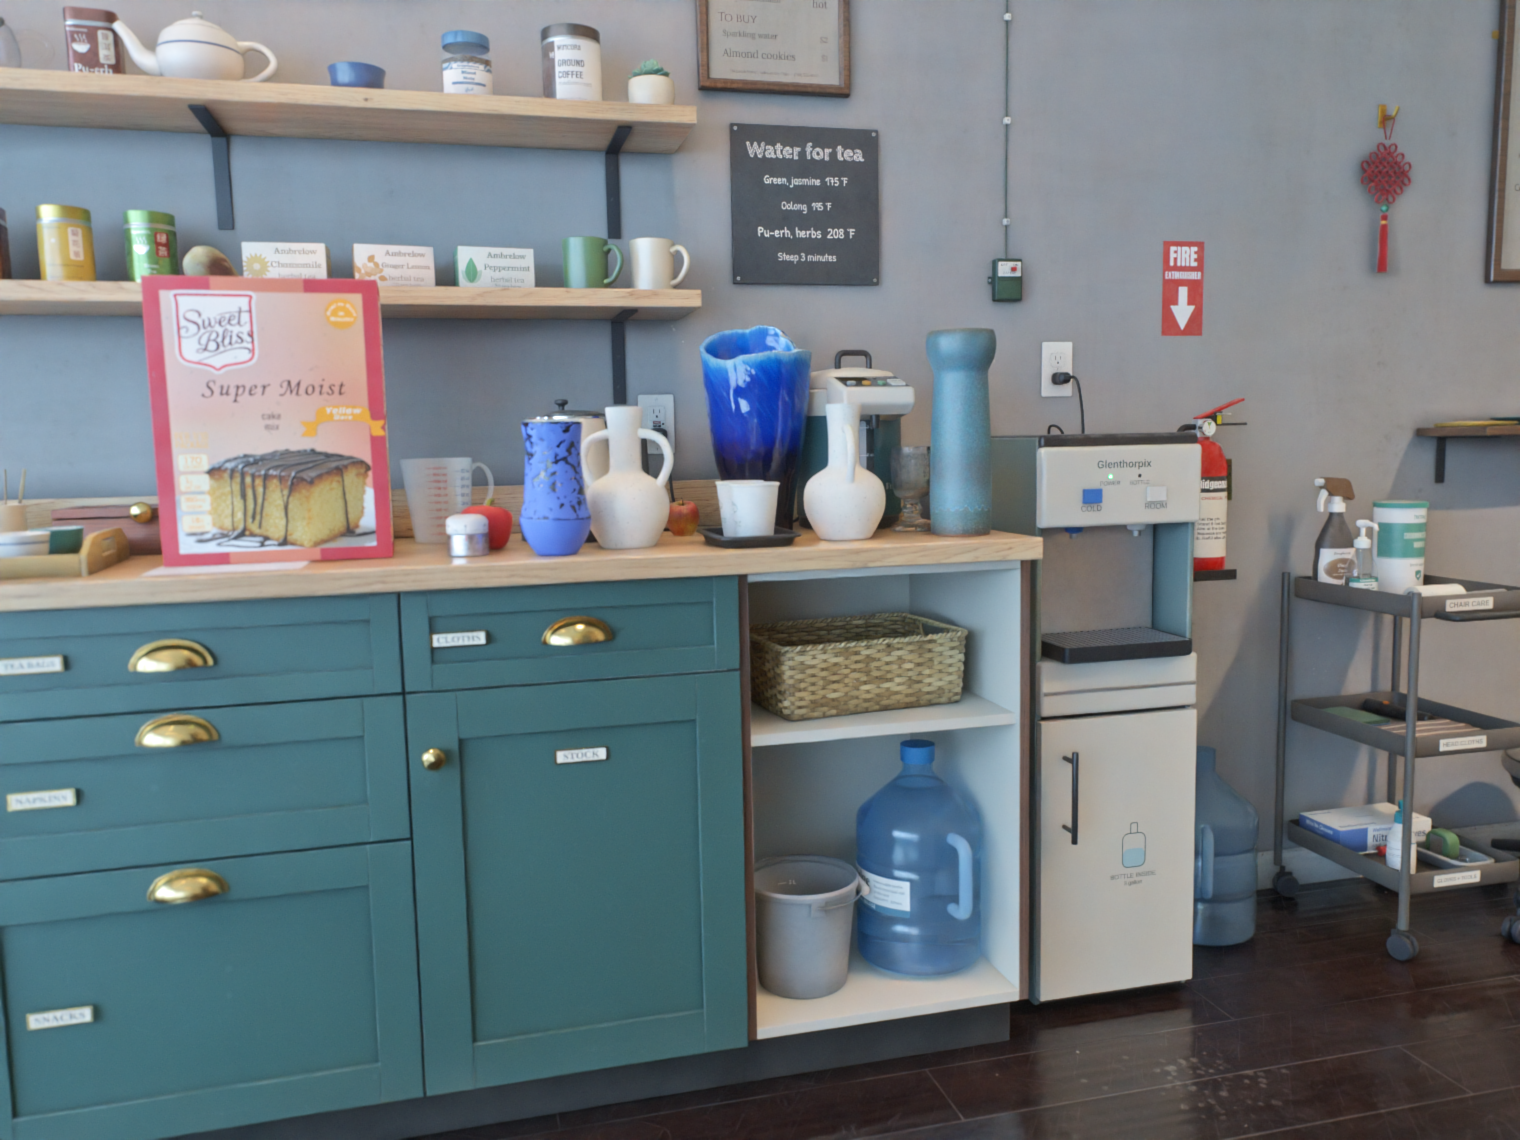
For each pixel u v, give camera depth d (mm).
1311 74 2548
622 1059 1816
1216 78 2492
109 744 1587
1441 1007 2159
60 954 1607
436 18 2096
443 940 1728
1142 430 2535
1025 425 2465
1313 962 2346
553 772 1751
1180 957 2210
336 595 1640
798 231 2290
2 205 1959
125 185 2001
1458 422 2619
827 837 2413
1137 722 2134
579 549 1761
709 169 2244
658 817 1799
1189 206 2507
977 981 2037
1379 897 2662
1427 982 2256
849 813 2420
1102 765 2125
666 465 1833
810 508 1903
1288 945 2425
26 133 1957
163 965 1641
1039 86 2394
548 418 1962
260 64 2033
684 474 2293
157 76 1887
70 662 1572
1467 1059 1983
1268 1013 2146
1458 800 2853
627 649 1760
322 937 1691
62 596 1532
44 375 2000
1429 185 2651
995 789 2053
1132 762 2140
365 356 1726
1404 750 2321
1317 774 2742
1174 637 2131
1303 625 2690
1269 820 2722
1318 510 2557
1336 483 2541
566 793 1759
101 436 2031
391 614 1661
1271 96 2529
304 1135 1776
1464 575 2788
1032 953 2161
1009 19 2352
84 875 1596
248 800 1647
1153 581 2261
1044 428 2476
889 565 1816
